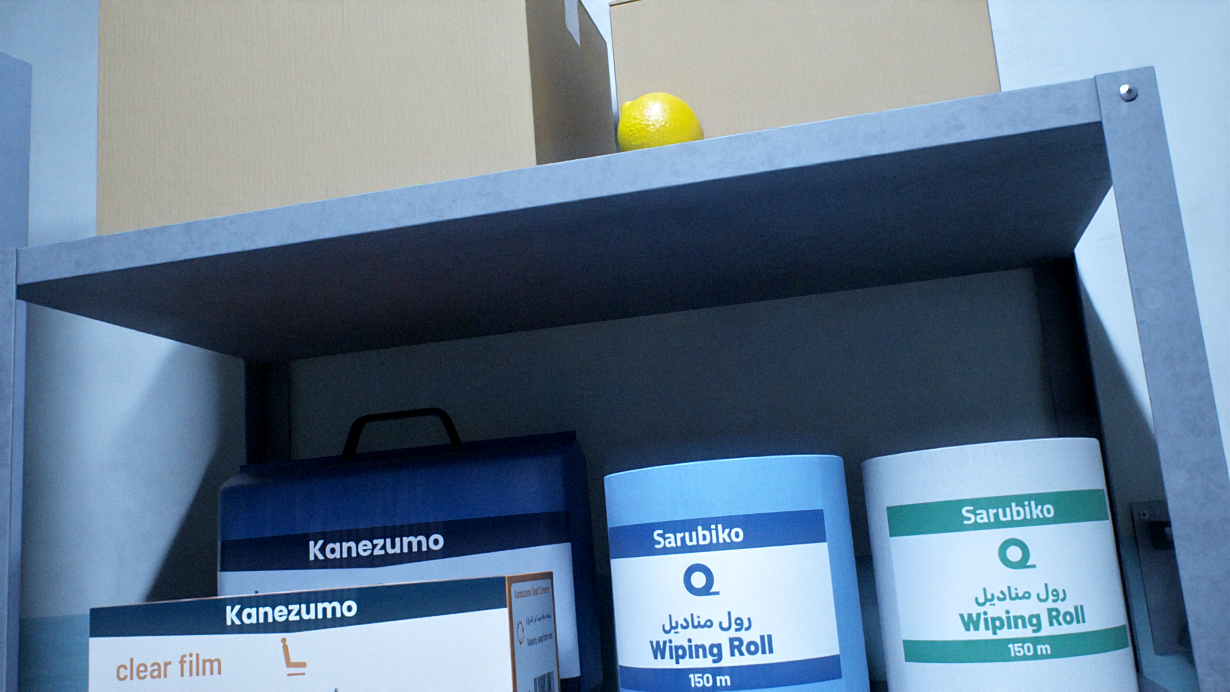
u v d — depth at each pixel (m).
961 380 1.161
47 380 1.424
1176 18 1.172
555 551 1.039
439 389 1.296
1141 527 1.094
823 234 0.964
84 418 1.402
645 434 1.230
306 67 0.975
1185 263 0.714
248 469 1.189
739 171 0.798
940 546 0.877
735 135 0.803
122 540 1.360
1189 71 1.160
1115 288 1.141
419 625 0.844
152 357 1.394
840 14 0.920
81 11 1.510
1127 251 0.724
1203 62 1.158
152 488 1.363
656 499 0.843
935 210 0.918
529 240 0.913
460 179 0.848
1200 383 0.701
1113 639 0.862
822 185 0.831
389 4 0.966
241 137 0.979
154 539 1.350
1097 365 1.133
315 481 1.098
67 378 1.418
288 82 0.977
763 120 0.923
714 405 1.218
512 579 0.849
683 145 0.811
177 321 1.093
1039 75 1.195
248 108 0.982
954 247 1.043
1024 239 1.034
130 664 0.886
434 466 1.074
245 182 0.970
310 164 0.958
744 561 0.815
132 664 0.886
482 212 0.839
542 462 1.055
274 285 0.989
